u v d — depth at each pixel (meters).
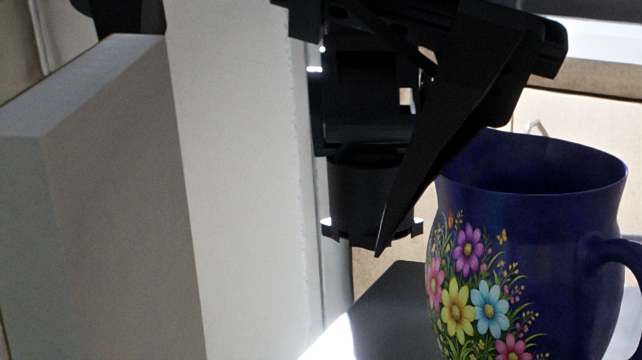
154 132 0.241
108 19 0.308
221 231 2.028
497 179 0.535
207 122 1.935
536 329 0.475
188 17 1.859
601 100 1.663
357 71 0.659
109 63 0.222
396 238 0.732
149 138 0.236
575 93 1.769
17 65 2.068
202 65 1.887
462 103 0.325
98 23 0.307
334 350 0.577
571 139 1.713
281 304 2.030
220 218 2.016
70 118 0.183
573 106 1.689
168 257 0.251
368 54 0.668
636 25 1.673
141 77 0.231
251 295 2.059
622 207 1.717
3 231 0.175
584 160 0.524
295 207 1.915
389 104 0.663
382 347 0.582
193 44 1.878
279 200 1.927
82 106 0.189
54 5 1.999
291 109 1.832
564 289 0.469
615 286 0.491
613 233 0.487
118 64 0.221
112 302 0.204
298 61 1.813
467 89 0.326
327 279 2.036
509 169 0.534
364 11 0.333
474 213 0.462
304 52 1.838
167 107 0.254
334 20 0.357
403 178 0.319
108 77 0.209
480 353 0.488
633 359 0.466
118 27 0.308
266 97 1.847
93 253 0.193
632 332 0.609
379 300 0.643
